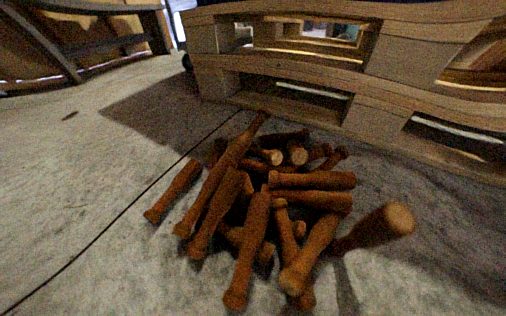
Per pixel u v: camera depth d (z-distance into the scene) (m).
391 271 0.175
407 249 0.192
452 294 0.151
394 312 0.143
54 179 0.289
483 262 0.172
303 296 0.143
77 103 0.631
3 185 0.276
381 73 0.258
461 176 0.285
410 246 0.194
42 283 0.162
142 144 0.375
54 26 0.908
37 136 0.424
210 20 0.339
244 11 0.294
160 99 0.579
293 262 0.152
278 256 0.200
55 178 0.291
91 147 0.372
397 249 0.194
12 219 0.222
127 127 0.438
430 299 0.148
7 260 0.181
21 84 0.877
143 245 0.205
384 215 0.102
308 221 0.234
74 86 0.882
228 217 0.227
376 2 0.193
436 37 0.184
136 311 0.147
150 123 0.448
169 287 0.169
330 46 0.587
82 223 0.221
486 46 0.567
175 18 2.341
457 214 0.223
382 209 0.106
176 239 0.214
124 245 0.202
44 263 0.176
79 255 0.187
